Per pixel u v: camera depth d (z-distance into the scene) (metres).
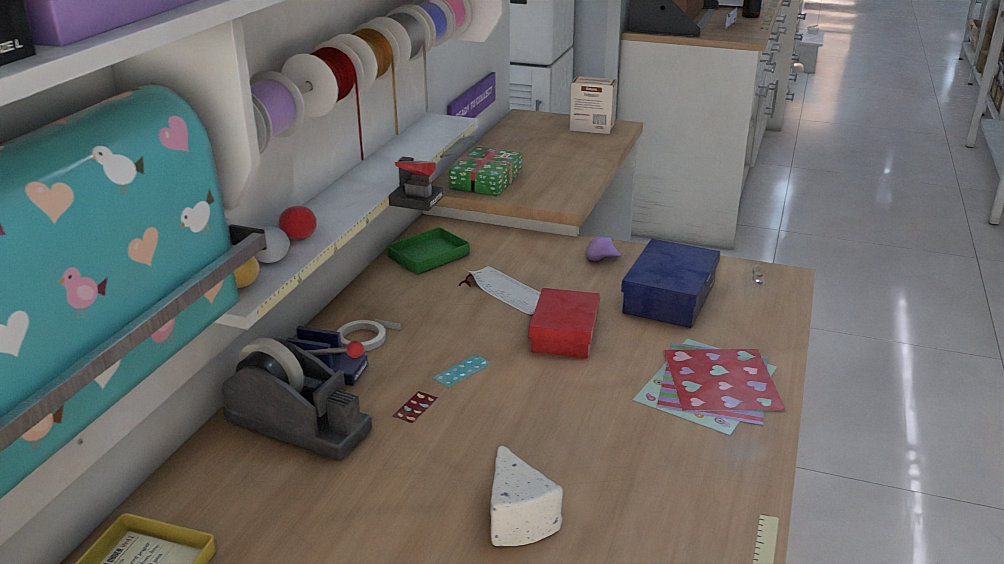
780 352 1.421
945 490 2.438
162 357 0.888
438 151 1.601
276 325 1.418
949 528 2.311
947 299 3.363
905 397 2.819
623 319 1.514
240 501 1.128
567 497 1.132
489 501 1.127
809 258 3.666
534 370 1.382
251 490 1.146
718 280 1.632
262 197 1.288
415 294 1.593
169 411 1.193
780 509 1.109
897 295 3.392
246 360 1.198
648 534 1.074
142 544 1.053
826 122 5.180
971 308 3.302
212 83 0.932
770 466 1.181
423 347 1.441
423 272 1.666
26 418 0.704
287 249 1.221
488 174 1.837
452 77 1.943
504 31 2.213
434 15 1.527
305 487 1.151
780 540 1.063
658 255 1.578
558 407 1.299
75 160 0.767
